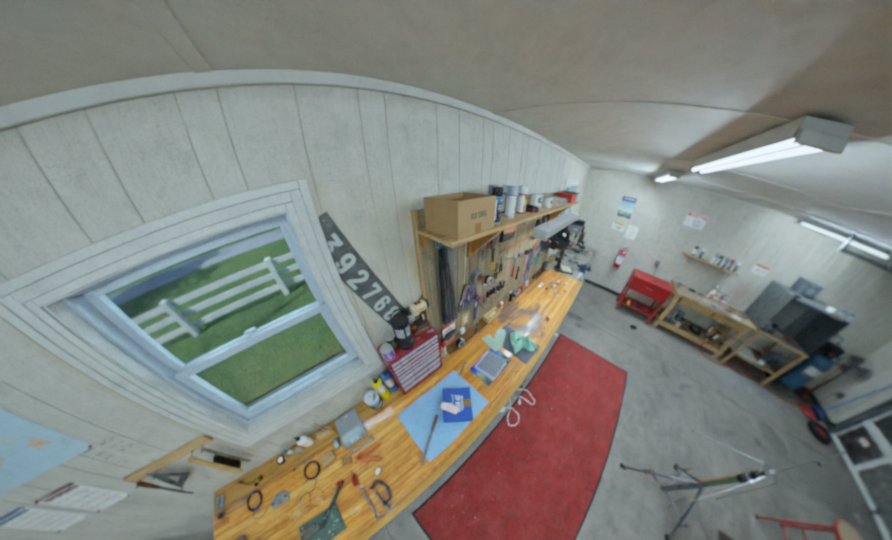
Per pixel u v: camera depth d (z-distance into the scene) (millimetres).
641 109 436
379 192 660
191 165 227
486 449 1447
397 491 670
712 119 291
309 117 380
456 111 703
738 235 1434
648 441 1218
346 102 425
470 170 938
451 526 910
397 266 884
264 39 159
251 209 374
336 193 549
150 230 193
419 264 946
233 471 448
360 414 1015
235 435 489
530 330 1666
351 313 778
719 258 1695
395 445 876
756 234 1222
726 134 319
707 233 1800
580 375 2045
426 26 233
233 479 503
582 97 490
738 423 958
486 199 753
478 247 1136
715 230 1690
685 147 608
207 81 167
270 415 642
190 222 265
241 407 555
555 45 261
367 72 384
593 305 3231
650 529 618
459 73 438
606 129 771
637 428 1361
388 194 691
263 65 223
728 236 1556
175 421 297
